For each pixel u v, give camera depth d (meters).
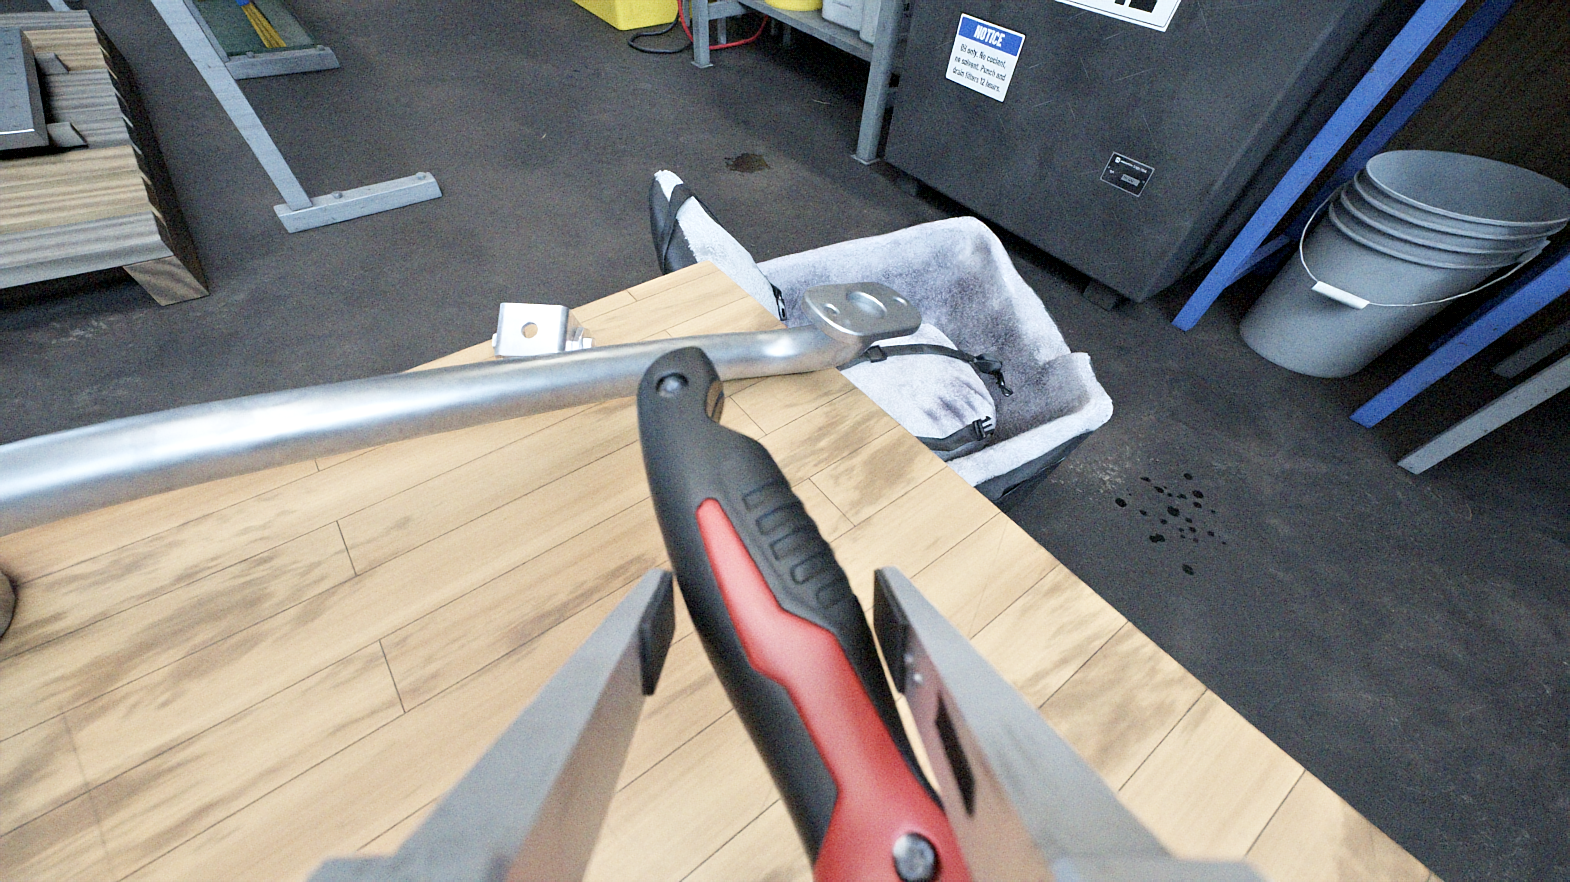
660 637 0.136
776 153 1.967
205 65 1.295
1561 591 1.028
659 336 0.403
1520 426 1.270
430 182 1.666
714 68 2.431
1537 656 0.954
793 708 0.125
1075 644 0.276
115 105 1.635
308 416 0.226
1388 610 0.991
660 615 0.136
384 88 2.160
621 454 0.337
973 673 0.099
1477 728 0.880
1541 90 1.260
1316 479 1.163
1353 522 1.101
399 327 1.344
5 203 1.319
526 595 0.281
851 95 2.306
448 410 0.254
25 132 1.379
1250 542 1.064
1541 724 0.889
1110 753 0.247
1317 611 0.984
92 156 1.465
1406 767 0.841
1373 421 1.242
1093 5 1.212
